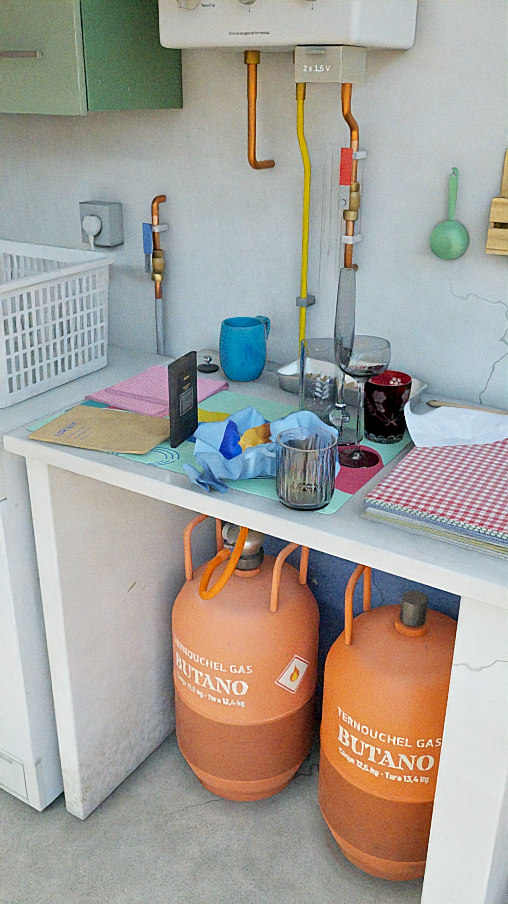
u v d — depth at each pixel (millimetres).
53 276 1438
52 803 1711
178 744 1745
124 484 1197
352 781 1457
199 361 1661
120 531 1554
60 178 1797
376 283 1483
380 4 1174
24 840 1627
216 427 1224
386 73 1346
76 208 1802
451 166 1342
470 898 1166
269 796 1732
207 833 1646
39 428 1317
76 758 1602
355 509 1087
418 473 1102
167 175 1644
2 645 1527
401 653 1404
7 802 1713
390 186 1408
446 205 1368
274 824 1667
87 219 1710
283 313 1610
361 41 1156
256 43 1219
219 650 1535
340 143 1429
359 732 1408
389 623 1467
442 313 1436
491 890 1196
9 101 1431
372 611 1534
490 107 1279
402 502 1031
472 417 1227
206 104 1543
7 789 1714
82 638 1529
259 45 1223
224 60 1492
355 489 1136
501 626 986
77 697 1556
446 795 1124
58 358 1524
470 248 1371
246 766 1637
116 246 1778
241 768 1640
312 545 1047
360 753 1423
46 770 1656
